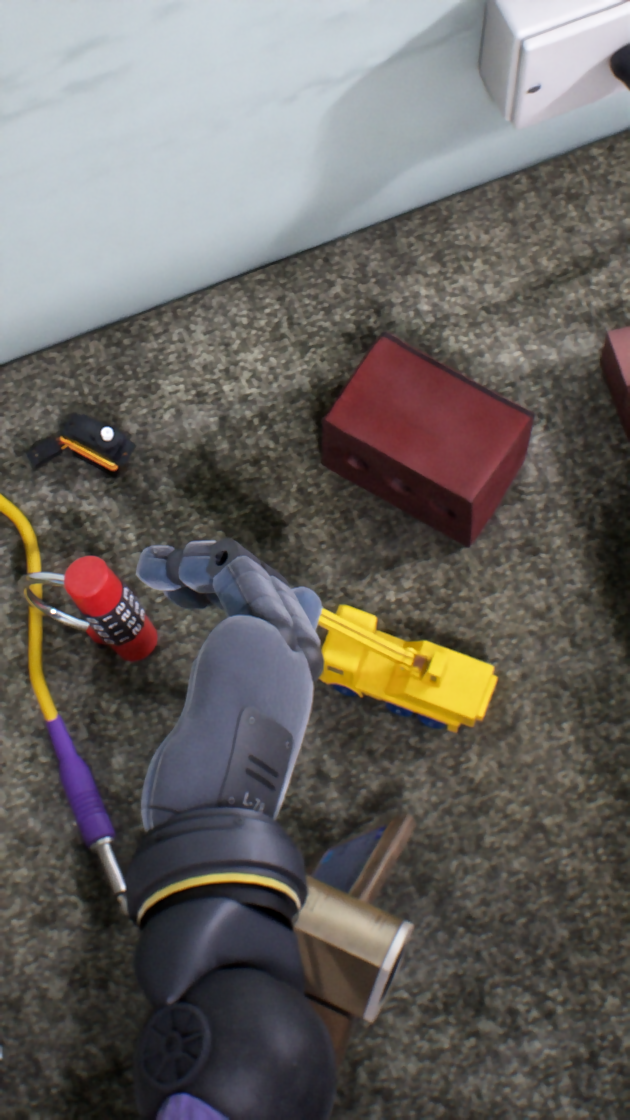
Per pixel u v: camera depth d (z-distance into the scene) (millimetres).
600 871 1229
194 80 1210
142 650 1267
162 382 1341
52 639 1286
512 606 1285
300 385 1338
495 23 1242
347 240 1372
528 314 1351
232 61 1209
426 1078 1192
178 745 1078
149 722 1267
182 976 1022
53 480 1321
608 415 1326
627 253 1363
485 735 1258
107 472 1319
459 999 1207
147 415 1334
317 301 1358
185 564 1158
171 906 1050
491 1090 1189
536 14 1225
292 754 1111
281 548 1302
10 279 1290
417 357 1286
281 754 1101
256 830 1061
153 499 1315
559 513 1305
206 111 1234
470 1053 1196
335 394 1335
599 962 1212
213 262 1351
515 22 1223
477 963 1213
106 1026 1207
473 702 1237
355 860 1196
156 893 1053
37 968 1219
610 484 1310
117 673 1277
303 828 1242
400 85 1280
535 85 1246
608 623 1280
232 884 1048
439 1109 1187
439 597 1288
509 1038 1199
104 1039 1204
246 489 1315
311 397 1335
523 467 1315
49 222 1261
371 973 1113
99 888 1234
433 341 1346
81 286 1321
